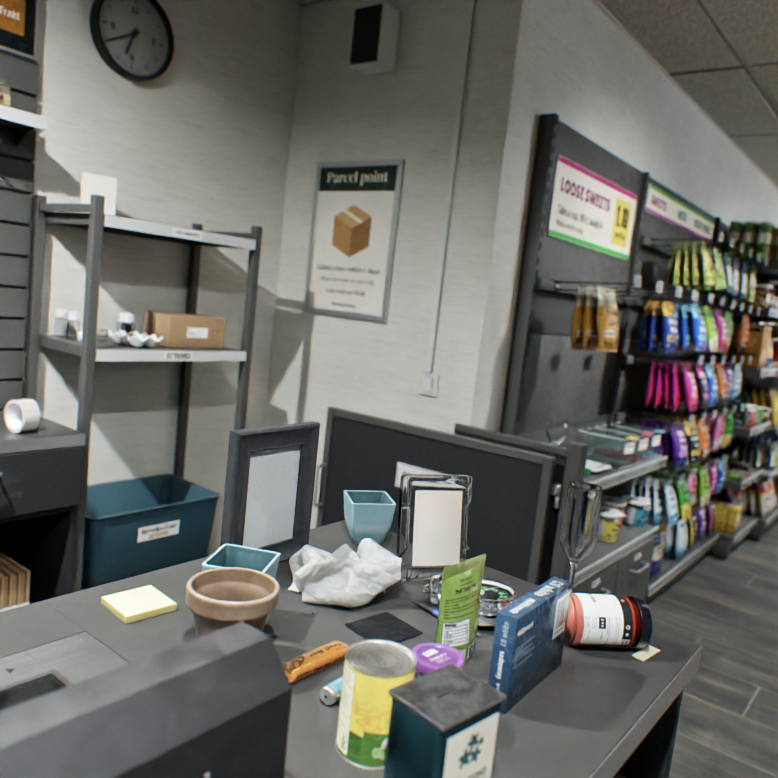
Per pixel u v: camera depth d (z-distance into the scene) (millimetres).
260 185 3002
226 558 1051
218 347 2538
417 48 2669
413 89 2684
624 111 3200
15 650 871
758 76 3409
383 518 1354
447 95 2592
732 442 5161
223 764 613
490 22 2476
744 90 3612
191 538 2561
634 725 861
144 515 2379
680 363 3592
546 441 2987
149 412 2751
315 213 2989
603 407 3439
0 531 2352
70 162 2363
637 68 3239
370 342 2843
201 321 2471
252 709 630
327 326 2985
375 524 1353
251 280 2553
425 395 2684
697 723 2568
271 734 656
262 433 1147
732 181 4777
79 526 2173
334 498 2788
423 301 2679
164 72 2577
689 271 3361
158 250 2671
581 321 2624
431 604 1109
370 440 2681
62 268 2397
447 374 2620
